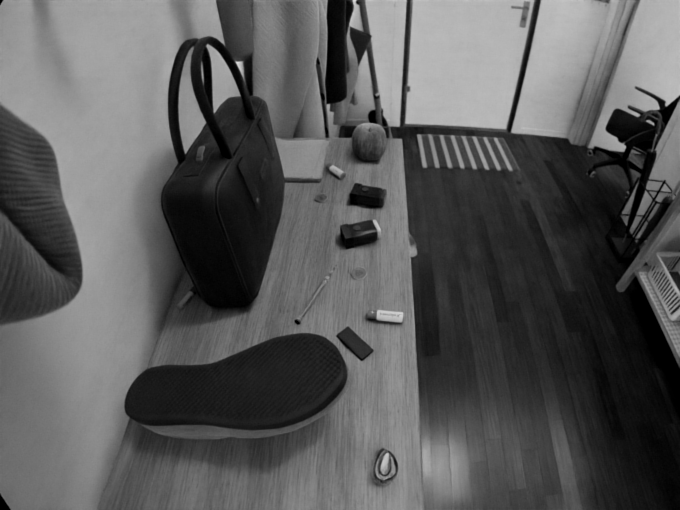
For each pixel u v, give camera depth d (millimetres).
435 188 2345
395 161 776
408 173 2450
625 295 1772
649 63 2250
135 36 383
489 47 2422
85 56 306
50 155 177
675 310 1418
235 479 346
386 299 529
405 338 485
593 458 1201
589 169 2525
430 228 2083
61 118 287
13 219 153
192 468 348
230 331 480
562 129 2898
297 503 334
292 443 381
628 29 2093
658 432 1251
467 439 1282
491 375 1471
